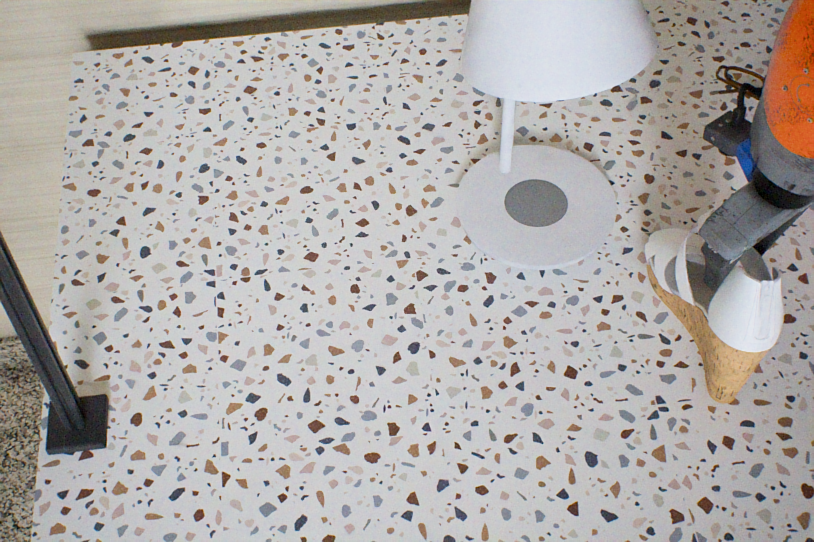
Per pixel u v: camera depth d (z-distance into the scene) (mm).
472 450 1144
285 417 1173
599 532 1087
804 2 811
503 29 1054
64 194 1369
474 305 1255
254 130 1429
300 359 1216
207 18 1606
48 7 1558
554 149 1377
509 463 1135
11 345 2138
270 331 1239
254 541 1089
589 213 1311
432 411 1173
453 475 1128
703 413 1165
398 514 1103
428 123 1431
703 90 1457
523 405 1175
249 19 1617
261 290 1274
